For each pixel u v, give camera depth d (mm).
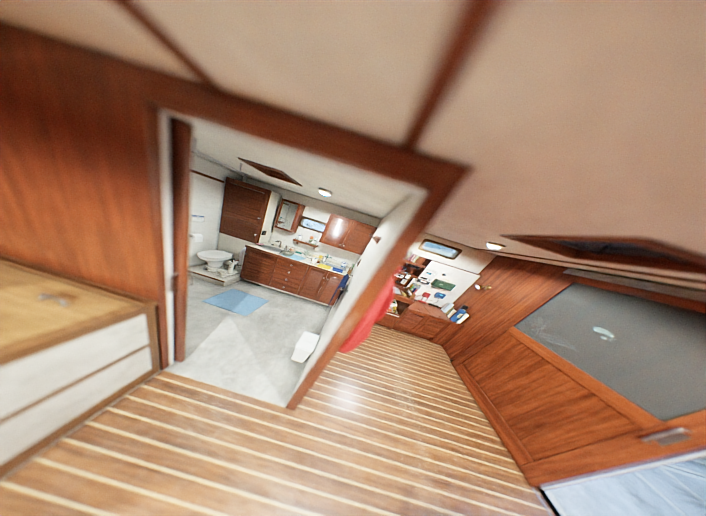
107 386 765
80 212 623
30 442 604
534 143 288
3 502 548
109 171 541
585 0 135
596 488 1137
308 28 219
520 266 1866
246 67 318
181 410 891
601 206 411
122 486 636
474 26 164
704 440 694
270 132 439
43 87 462
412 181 445
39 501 566
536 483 1016
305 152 466
